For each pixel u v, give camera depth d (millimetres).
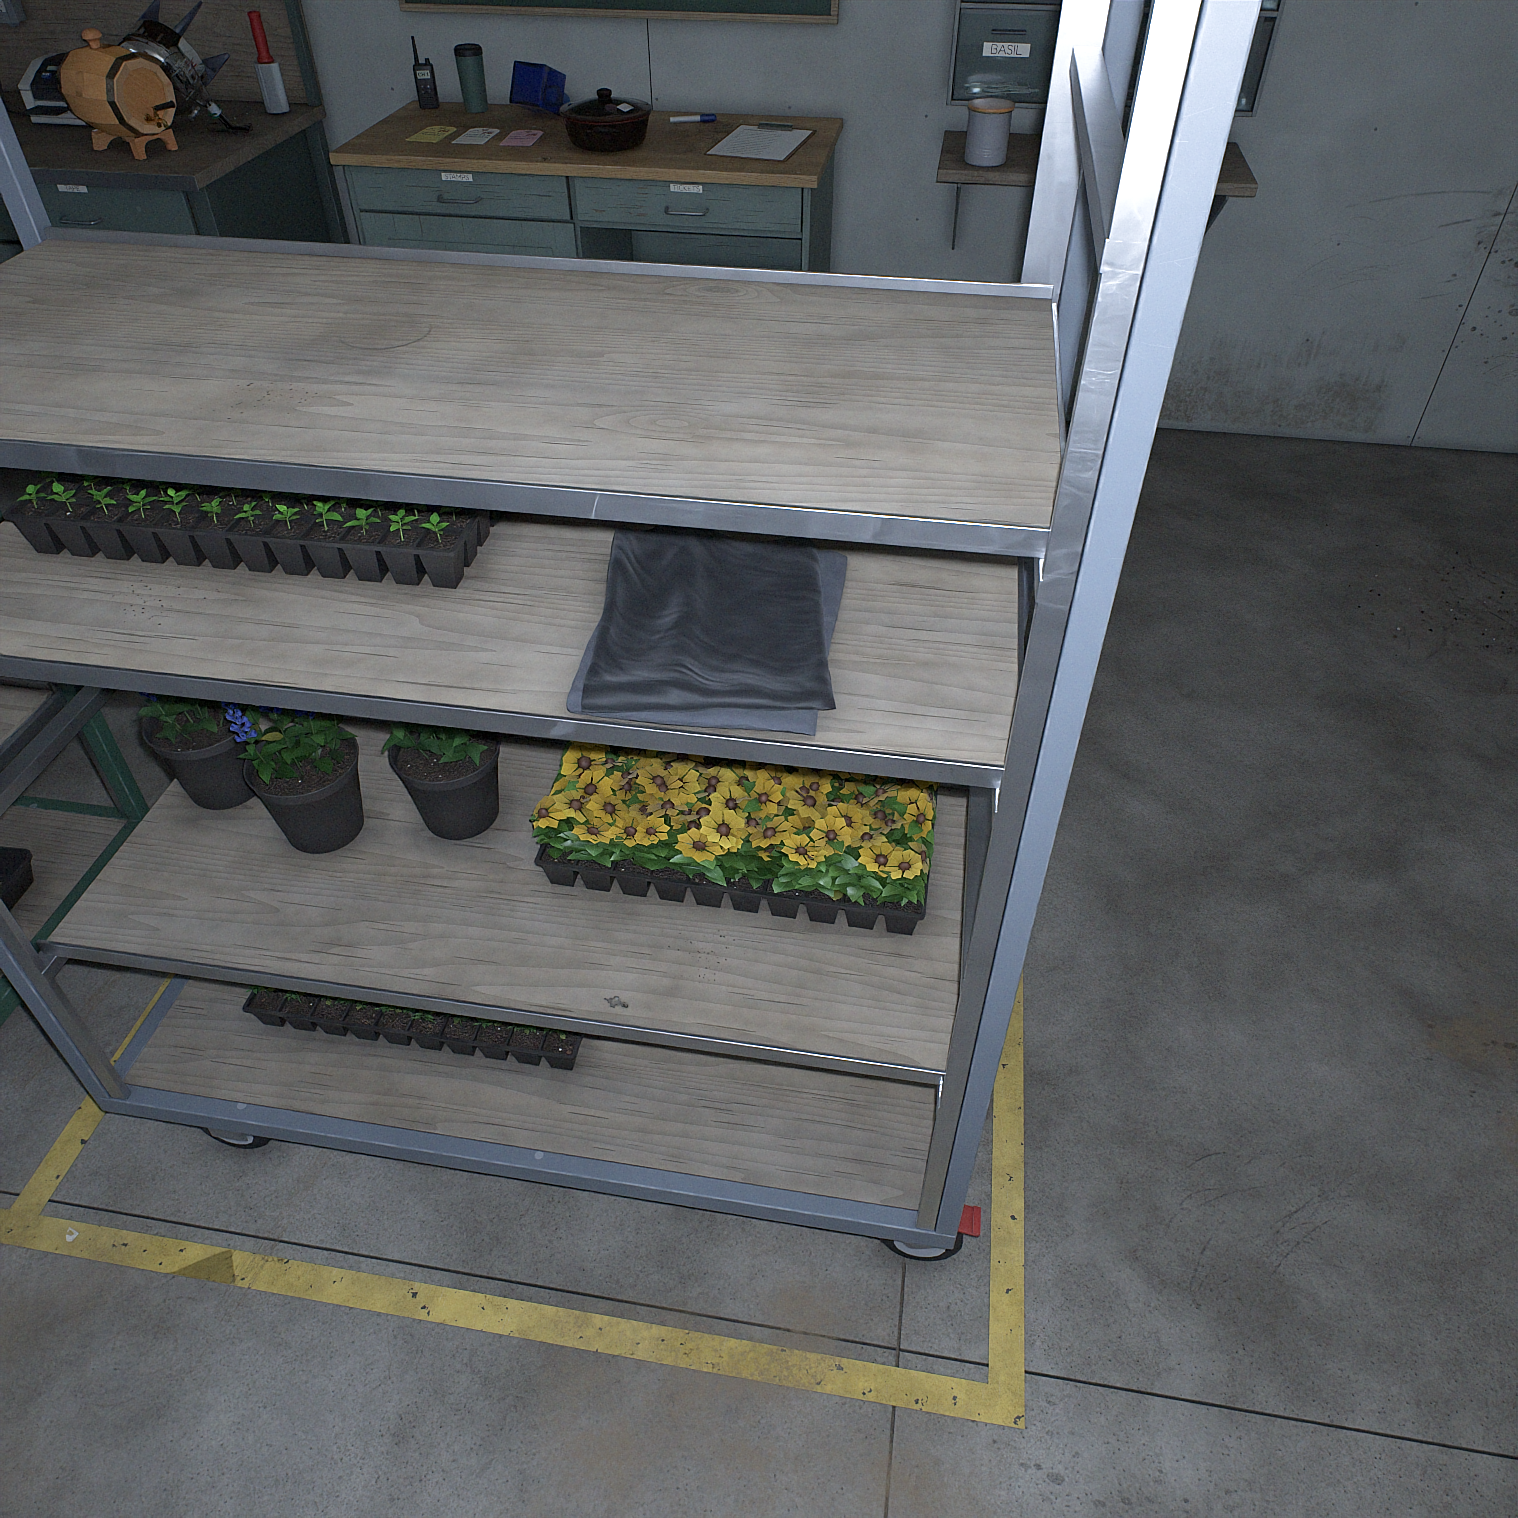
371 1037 1804
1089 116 929
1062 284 1263
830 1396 1602
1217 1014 2073
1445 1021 2061
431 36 3378
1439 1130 1902
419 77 3361
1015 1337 1659
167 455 976
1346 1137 1893
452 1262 1743
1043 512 927
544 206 3091
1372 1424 1575
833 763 1080
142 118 3069
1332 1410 1588
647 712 1107
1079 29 1133
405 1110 1722
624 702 1094
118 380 1117
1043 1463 1540
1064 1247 1758
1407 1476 1528
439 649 1208
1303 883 2306
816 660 1147
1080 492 826
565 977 1507
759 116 3346
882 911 1517
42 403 1079
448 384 1108
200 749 1632
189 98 3254
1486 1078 1975
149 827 1713
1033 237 1266
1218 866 2341
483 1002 1478
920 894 1525
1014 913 1125
